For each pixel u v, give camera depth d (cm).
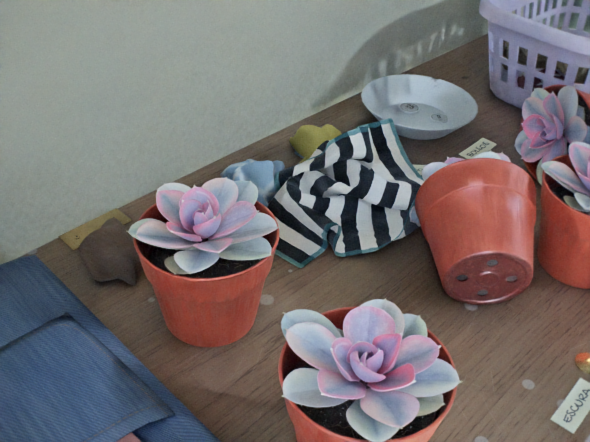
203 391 49.9
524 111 72.9
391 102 84.5
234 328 52.3
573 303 58.4
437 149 77.3
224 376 51.1
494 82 86.6
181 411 45.2
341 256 62.0
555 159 60.7
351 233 64.6
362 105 84.6
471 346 54.3
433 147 77.6
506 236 53.3
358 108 84.0
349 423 37.5
